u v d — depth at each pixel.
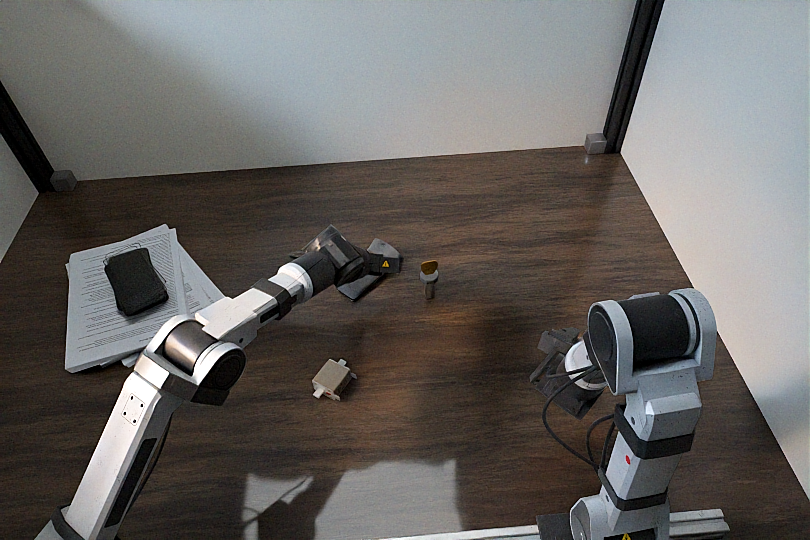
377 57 1.228
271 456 0.909
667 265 1.157
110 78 1.218
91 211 1.323
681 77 1.102
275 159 1.399
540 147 1.431
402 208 1.298
